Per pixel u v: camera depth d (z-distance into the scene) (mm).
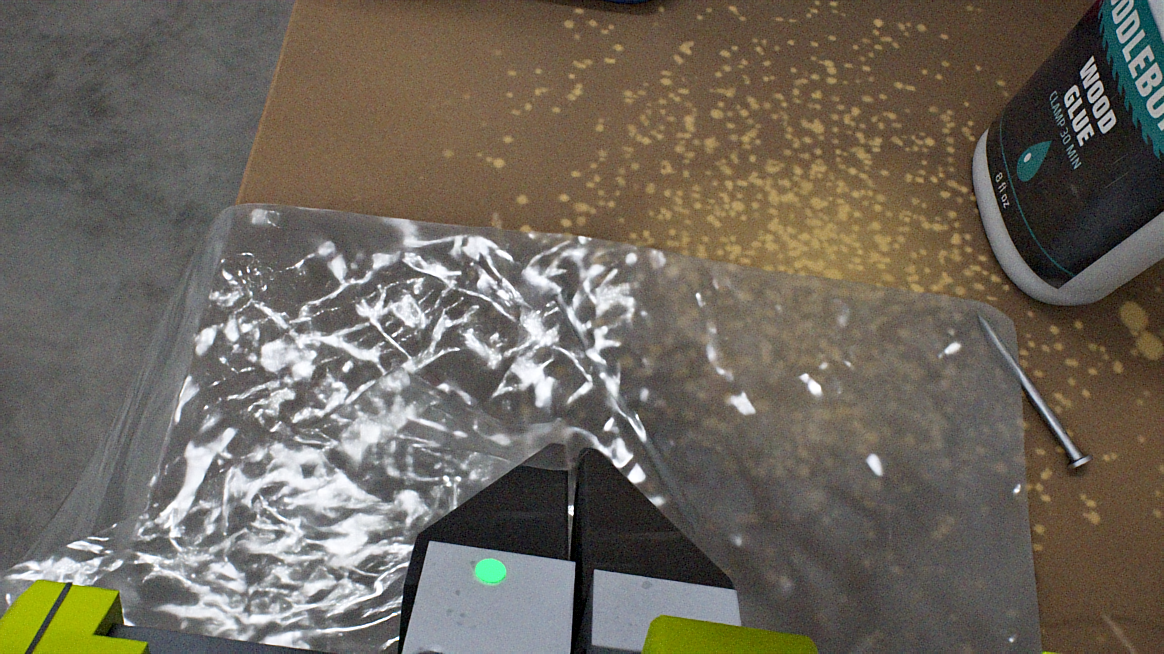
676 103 295
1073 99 242
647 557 160
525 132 284
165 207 1246
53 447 1102
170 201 1251
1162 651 241
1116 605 245
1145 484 260
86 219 1226
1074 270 258
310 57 286
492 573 135
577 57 298
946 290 278
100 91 1308
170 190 1258
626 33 305
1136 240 239
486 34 298
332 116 278
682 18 310
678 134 290
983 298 279
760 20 314
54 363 1143
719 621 136
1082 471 259
